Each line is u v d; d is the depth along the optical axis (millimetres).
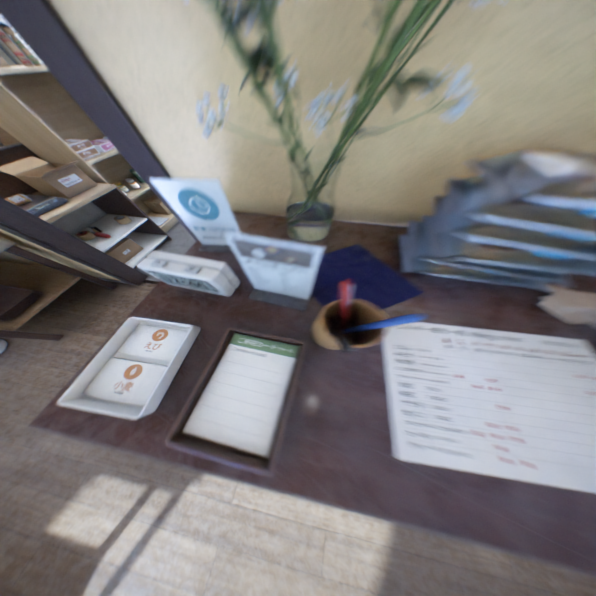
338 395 205
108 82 261
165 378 201
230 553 683
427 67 201
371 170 316
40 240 899
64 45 225
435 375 216
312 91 235
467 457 172
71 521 733
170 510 749
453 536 145
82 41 226
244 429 181
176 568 664
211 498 768
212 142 316
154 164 366
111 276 1360
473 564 665
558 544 143
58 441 884
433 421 189
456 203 214
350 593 631
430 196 343
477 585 639
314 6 178
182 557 679
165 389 205
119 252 1461
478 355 230
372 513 153
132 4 194
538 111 219
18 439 890
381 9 126
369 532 711
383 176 323
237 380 208
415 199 354
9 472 820
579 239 197
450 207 207
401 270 321
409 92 221
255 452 171
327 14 181
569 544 143
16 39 868
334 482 164
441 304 278
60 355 1137
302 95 240
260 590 636
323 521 728
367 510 154
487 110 225
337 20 183
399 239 374
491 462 170
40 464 835
